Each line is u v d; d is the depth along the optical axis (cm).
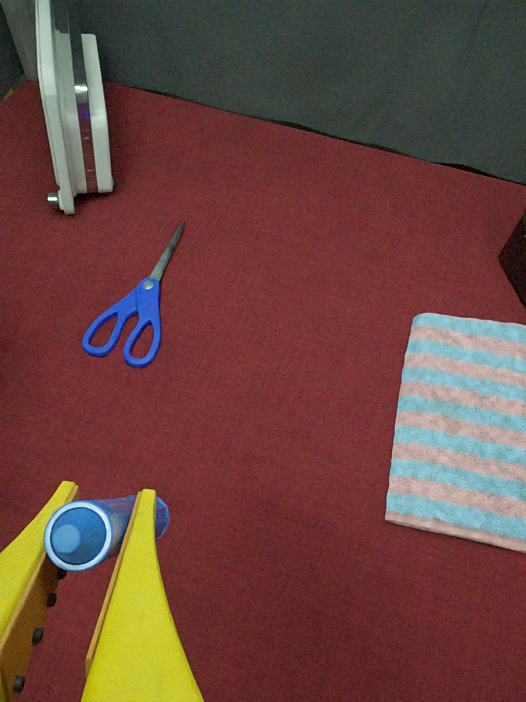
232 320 61.6
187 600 46.3
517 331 58.3
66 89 63.2
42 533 13.9
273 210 70.8
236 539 49.0
